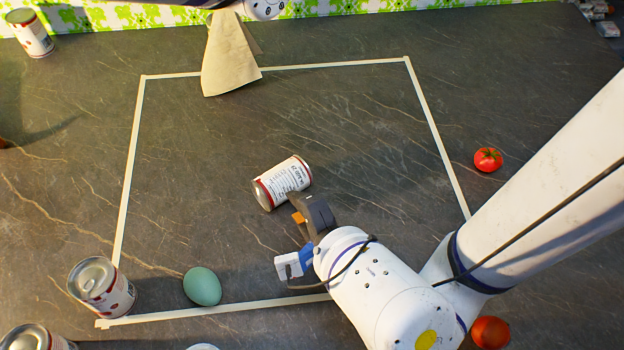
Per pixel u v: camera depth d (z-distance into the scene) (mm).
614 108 298
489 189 890
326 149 954
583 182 335
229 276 777
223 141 968
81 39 1189
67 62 1131
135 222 843
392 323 429
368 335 460
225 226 838
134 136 976
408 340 434
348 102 1042
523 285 767
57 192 886
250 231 832
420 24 1231
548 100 1046
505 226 436
